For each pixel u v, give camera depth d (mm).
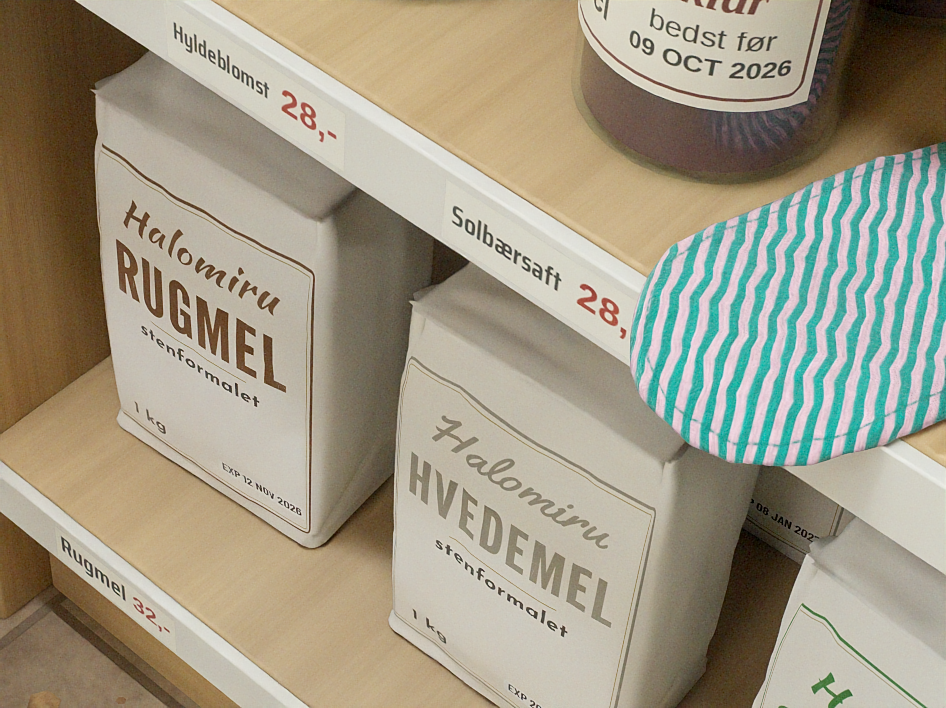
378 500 929
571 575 764
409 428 780
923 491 532
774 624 899
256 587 894
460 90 610
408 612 864
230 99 643
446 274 965
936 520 535
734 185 592
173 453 928
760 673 882
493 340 728
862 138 608
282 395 838
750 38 548
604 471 726
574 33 630
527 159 593
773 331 548
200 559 902
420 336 754
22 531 998
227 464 900
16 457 931
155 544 905
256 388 845
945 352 547
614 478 725
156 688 1010
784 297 556
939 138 610
